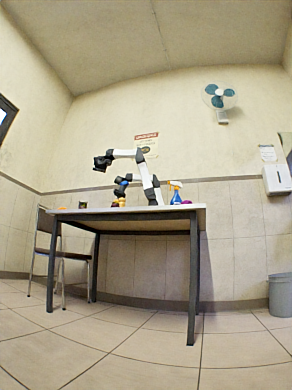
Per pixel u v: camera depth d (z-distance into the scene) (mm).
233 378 398
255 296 1241
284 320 835
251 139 1725
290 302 894
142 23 1725
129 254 1667
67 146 2464
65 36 1785
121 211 1025
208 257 1473
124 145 2137
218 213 1577
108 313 1208
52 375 359
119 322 1034
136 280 1564
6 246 1654
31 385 277
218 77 2176
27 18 1348
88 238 1842
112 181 2000
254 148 1683
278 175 1418
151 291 1495
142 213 1029
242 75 2088
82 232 1887
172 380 427
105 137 2283
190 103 2110
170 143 1968
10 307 834
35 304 1053
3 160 1670
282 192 1383
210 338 781
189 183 1749
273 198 1471
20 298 1080
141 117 2235
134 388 376
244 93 1961
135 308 1434
